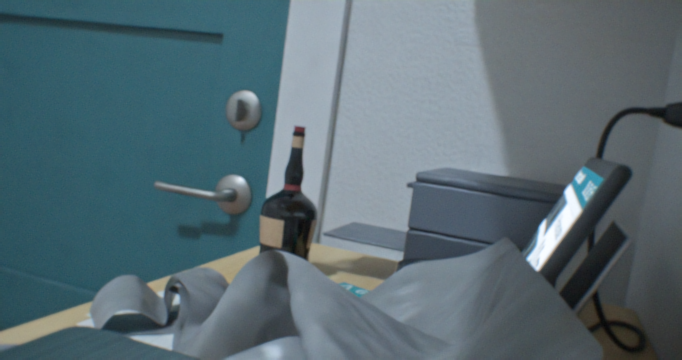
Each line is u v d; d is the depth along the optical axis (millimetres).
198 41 1028
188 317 451
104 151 1106
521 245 583
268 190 960
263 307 397
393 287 513
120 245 1106
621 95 800
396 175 908
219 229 1016
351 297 375
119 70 1085
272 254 390
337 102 933
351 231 713
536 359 255
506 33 844
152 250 1083
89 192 1122
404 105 898
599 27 805
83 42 1107
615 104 803
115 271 1113
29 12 1125
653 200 738
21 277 1169
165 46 1050
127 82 1080
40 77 1145
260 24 970
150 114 1068
